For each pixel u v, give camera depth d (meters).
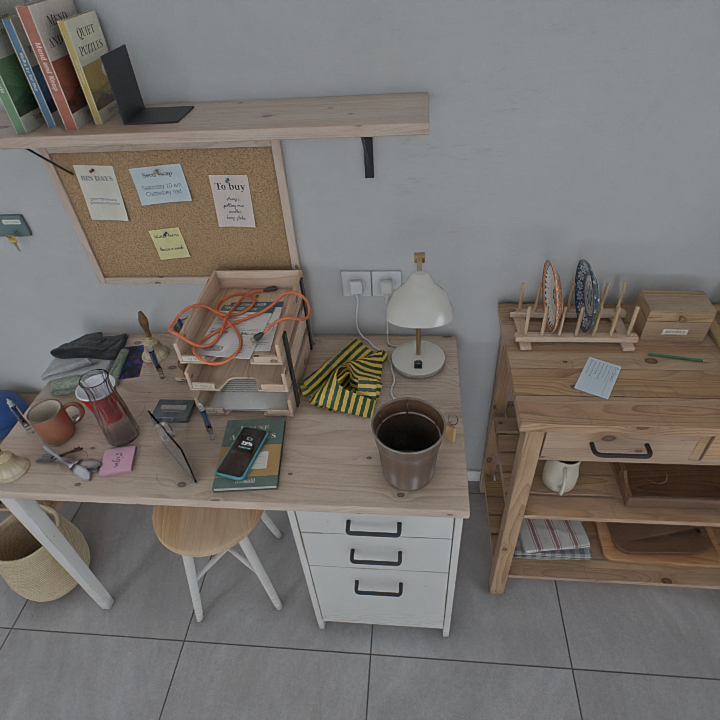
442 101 1.171
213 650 1.650
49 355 1.820
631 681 1.515
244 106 1.163
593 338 1.316
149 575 1.852
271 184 1.323
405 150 1.249
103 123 1.129
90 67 1.083
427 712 1.489
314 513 1.230
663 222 1.311
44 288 1.625
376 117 1.046
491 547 1.755
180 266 1.513
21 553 1.835
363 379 1.377
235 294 1.467
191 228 1.427
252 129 1.042
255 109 1.140
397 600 1.495
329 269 1.488
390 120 1.026
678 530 1.683
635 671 1.534
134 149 1.288
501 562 1.589
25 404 1.863
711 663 1.537
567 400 1.196
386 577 1.408
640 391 1.203
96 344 1.592
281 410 1.356
